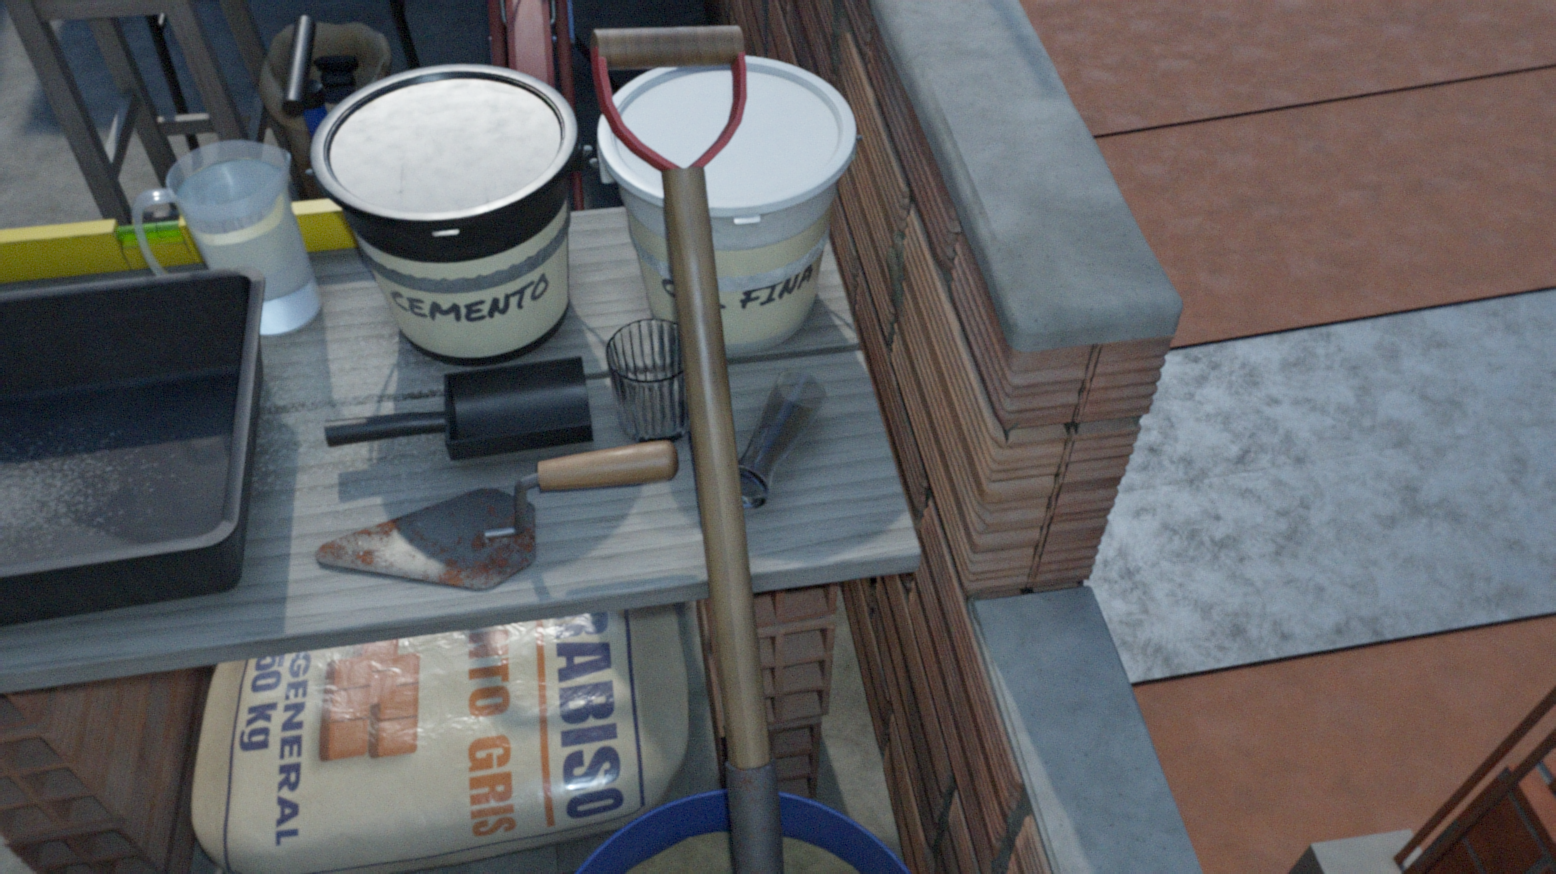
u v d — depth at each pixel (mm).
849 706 1683
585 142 2524
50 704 1222
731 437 989
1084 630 1063
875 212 1271
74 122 1898
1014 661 1043
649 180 1059
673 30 964
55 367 1137
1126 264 879
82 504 1064
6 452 1102
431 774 1436
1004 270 879
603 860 1197
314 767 1440
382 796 1423
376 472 1096
